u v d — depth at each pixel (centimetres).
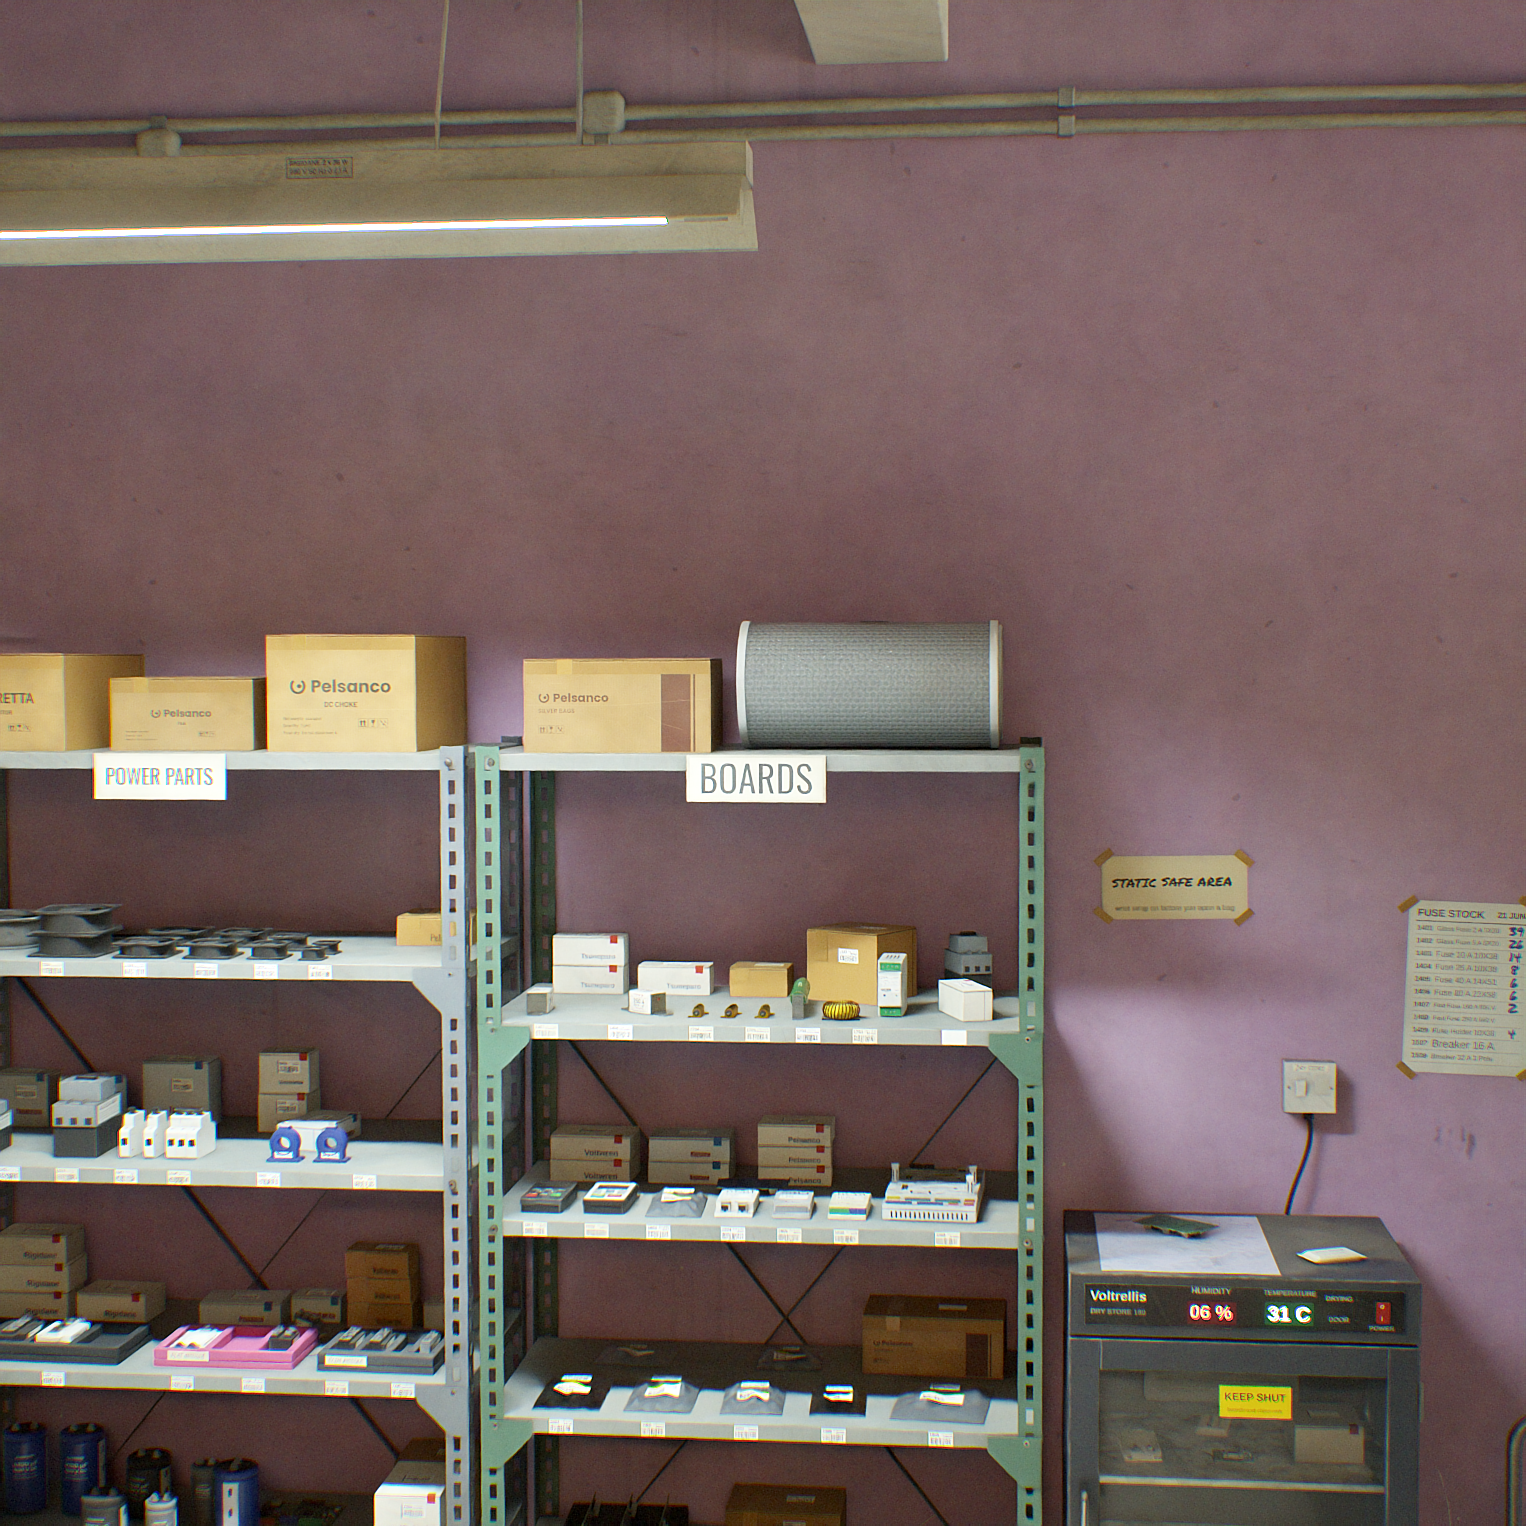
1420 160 399.5
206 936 405.8
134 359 425.6
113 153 421.3
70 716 389.5
